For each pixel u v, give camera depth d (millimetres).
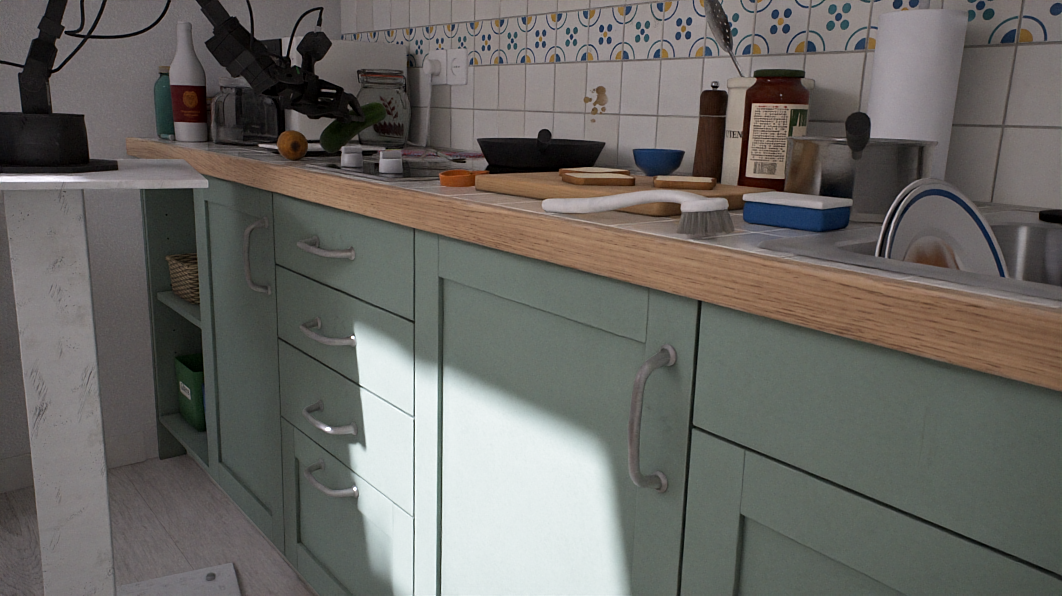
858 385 632
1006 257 921
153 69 2208
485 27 1925
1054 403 529
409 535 1237
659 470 810
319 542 1538
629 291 815
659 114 1536
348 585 1455
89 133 2145
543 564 992
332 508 1474
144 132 2223
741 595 757
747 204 867
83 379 1347
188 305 2138
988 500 568
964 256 843
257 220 1605
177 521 2045
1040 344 508
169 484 2237
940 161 1053
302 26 2427
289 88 1441
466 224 981
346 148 1380
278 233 1508
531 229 885
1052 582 543
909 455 607
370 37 2354
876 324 589
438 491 1161
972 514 577
